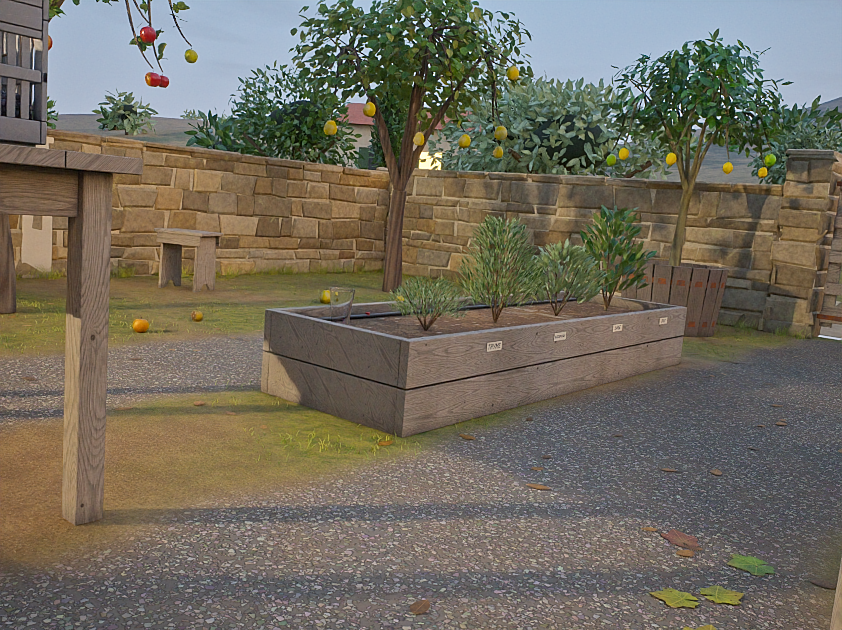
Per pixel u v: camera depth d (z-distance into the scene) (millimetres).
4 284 3865
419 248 7685
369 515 1758
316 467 2042
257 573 1447
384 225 7911
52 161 1399
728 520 1909
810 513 2005
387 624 1309
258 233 6699
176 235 5253
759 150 5130
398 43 5829
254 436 2258
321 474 1993
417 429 2409
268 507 1756
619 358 3464
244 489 1850
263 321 4297
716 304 5114
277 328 2693
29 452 1978
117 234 5719
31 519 1595
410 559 1556
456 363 2515
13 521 1579
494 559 1588
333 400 2537
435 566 1535
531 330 2845
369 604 1369
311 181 7090
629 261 3971
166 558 1476
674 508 1960
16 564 1407
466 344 2542
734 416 2992
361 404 2457
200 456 2053
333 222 7364
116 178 5649
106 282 1553
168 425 2295
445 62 5346
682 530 1822
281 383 2695
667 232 6088
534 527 1767
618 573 1571
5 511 1622
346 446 2233
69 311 1550
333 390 2534
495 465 2178
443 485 1987
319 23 5747
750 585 1566
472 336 2561
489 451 2301
